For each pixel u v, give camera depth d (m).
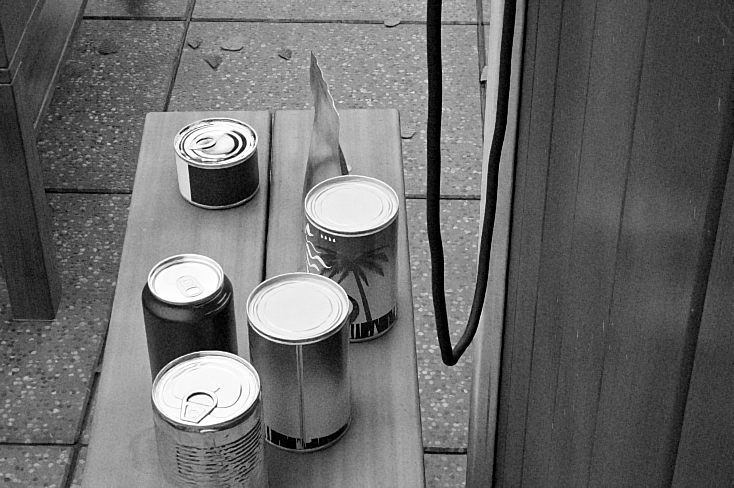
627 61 0.497
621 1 0.514
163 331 1.049
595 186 0.577
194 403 0.978
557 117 0.739
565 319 0.680
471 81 2.367
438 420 1.769
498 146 0.903
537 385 0.827
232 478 0.993
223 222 1.310
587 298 0.597
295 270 1.257
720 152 0.345
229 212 1.321
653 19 0.443
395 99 2.326
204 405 0.977
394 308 1.191
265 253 1.298
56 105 2.315
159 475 1.073
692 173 0.377
